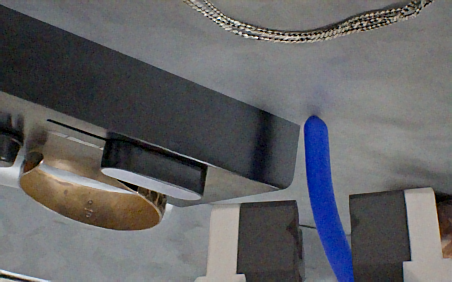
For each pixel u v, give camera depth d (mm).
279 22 259
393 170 377
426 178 380
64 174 412
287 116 334
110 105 294
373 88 295
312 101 315
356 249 144
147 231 466
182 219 474
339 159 374
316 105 318
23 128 307
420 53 263
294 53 278
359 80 291
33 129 306
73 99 287
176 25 272
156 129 303
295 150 338
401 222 147
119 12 269
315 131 322
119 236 461
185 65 302
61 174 412
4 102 282
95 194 377
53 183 369
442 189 392
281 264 145
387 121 322
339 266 305
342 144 355
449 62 266
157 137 303
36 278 441
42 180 364
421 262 140
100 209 376
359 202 152
